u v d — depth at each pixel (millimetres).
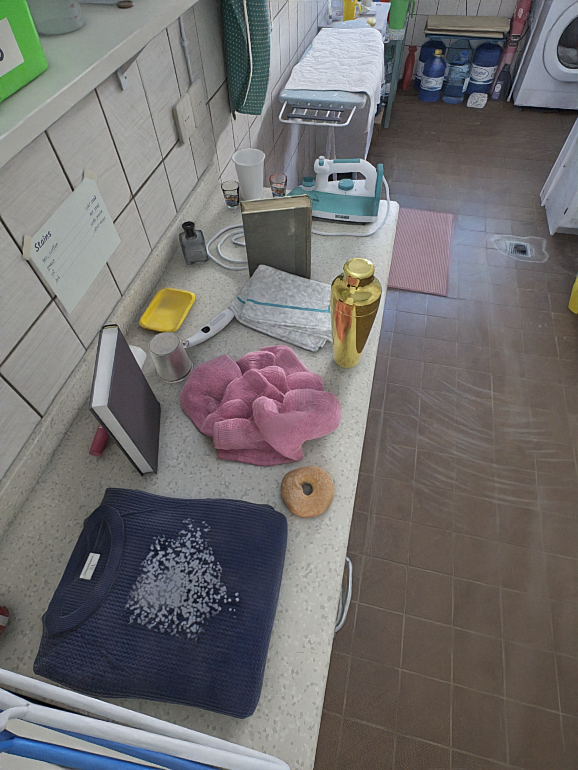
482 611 1376
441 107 3476
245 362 804
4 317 626
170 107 967
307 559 647
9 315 634
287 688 555
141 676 526
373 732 1208
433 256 2391
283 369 845
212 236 1115
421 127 3283
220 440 703
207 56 1097
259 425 710
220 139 1269
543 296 2195
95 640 554
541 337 2036
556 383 1883
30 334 680
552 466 1658
